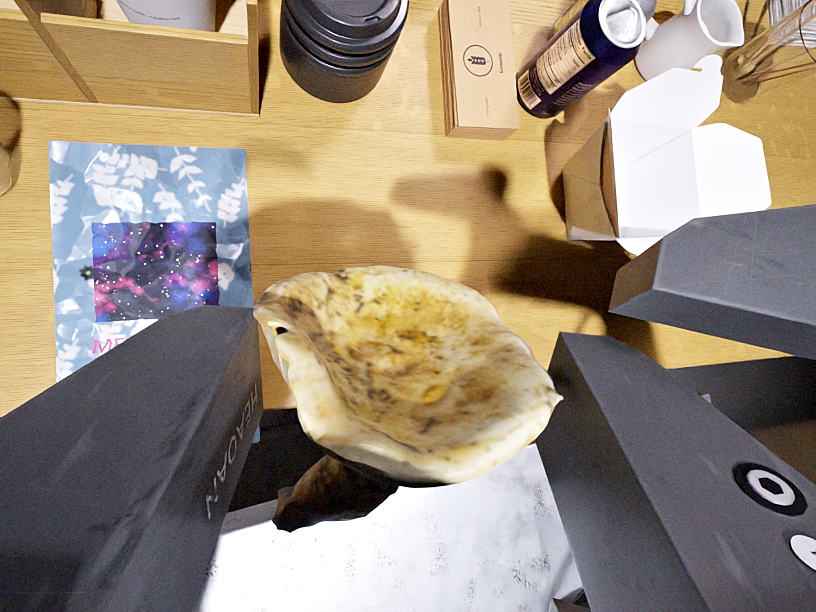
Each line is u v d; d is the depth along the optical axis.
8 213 0.354
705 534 0.056
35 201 0.360
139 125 0.383
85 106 0.373
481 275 0.462
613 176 0.409
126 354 0.074
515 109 0.449
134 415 0.063
